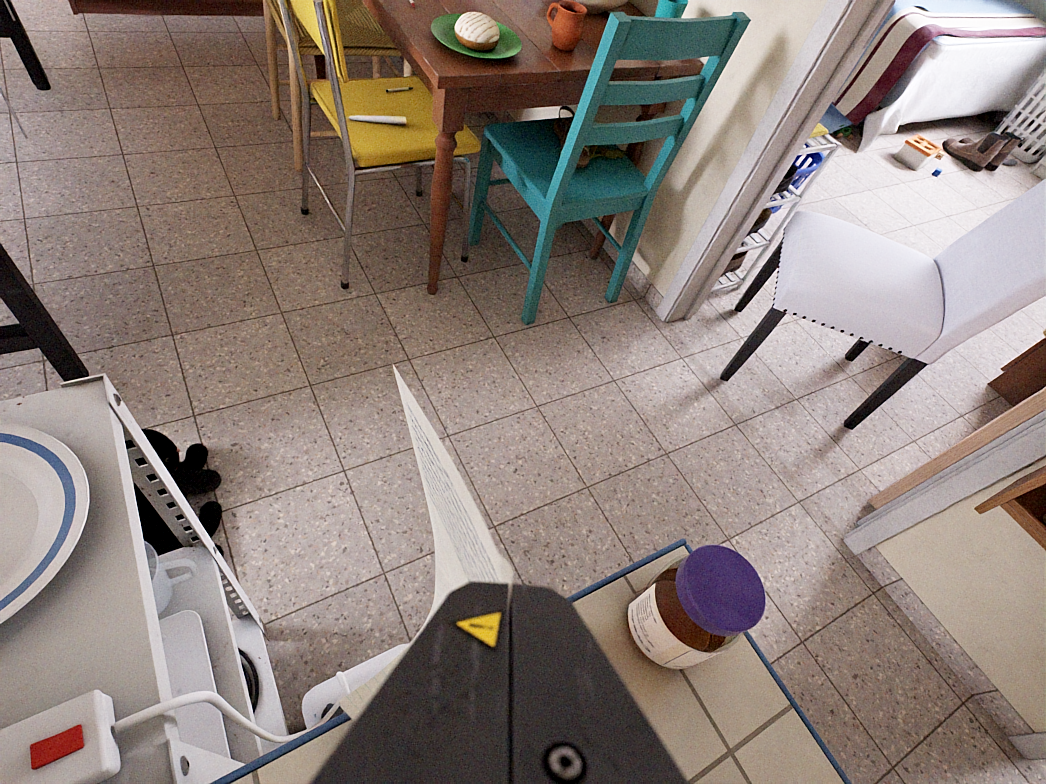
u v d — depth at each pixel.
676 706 0.432
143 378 1.530
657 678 0.441
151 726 0.383
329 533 1.382
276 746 1.022
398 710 0.108
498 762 0.100
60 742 0.345
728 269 2.214
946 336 1.571
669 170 1.855
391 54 1.966
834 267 1.613
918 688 1.448
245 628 1.121
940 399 2.120
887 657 1.480
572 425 1.718
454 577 0.351
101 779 0.354
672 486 1.659
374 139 1.590
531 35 1.501
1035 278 1.393
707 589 0.374
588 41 1.551
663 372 1.924
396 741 0.102
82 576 0.427
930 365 2.228
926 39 2.920
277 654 1.211
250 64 2.534
